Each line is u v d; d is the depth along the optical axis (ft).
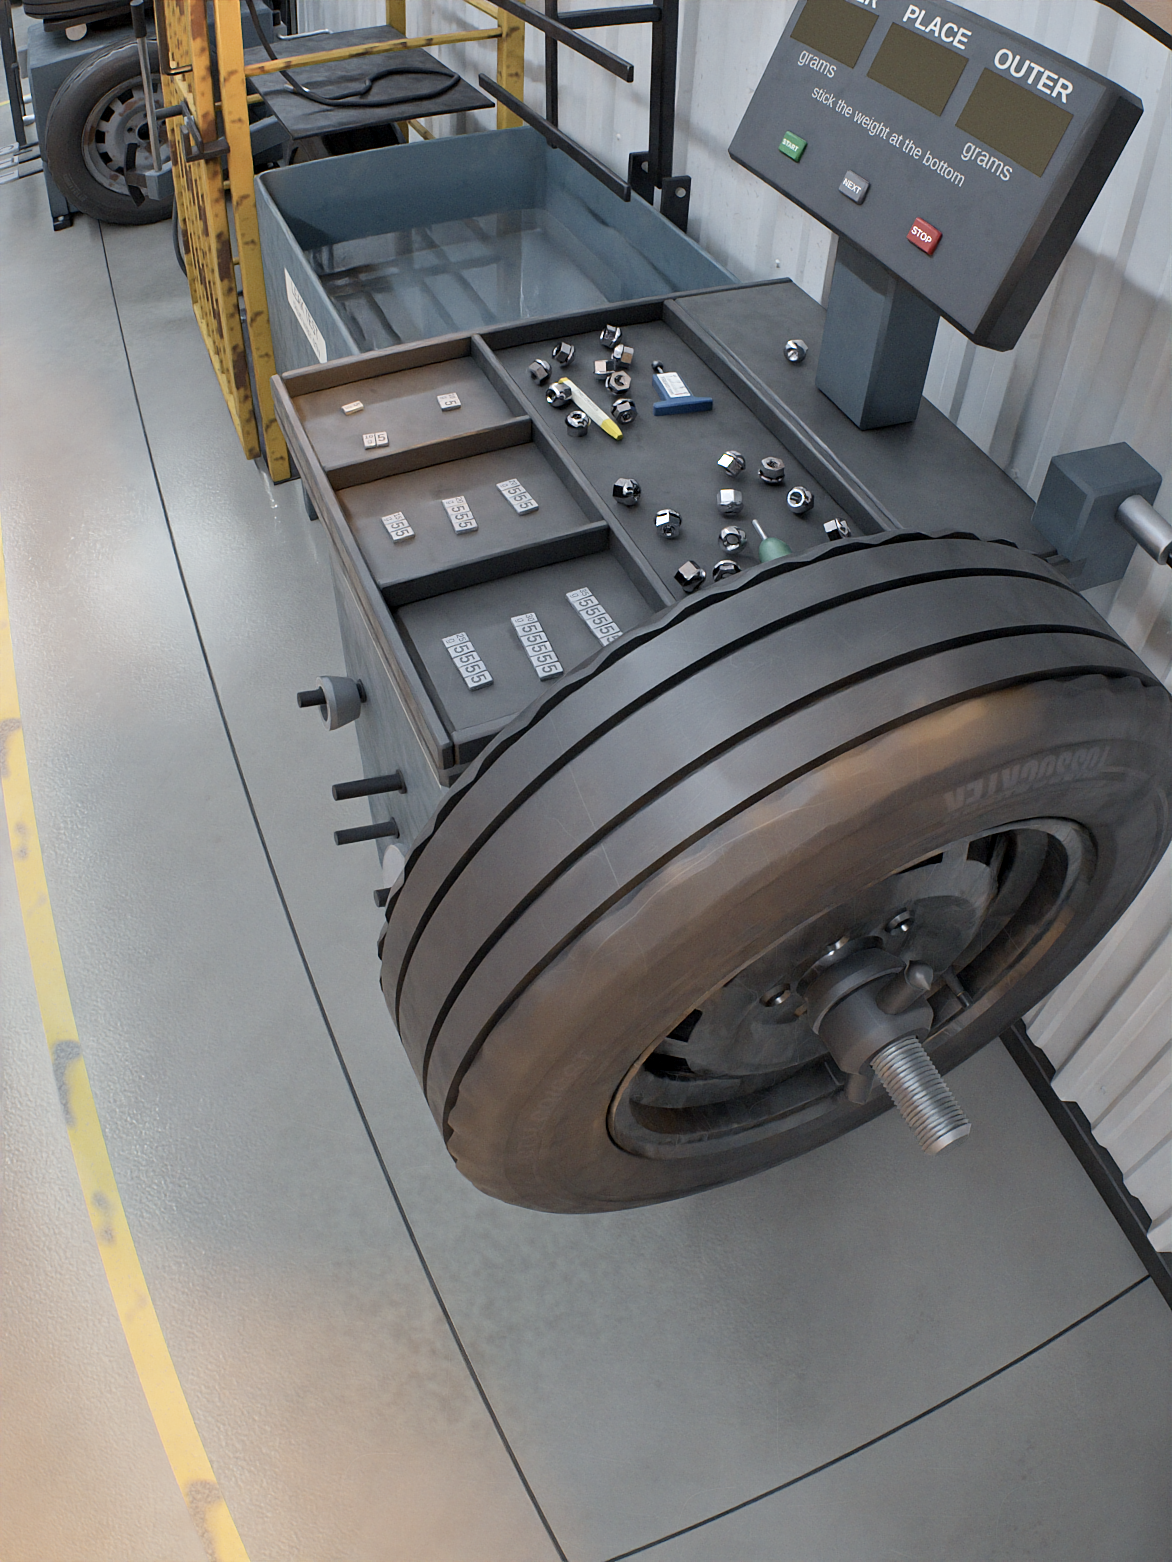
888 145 2.924
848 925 2.576
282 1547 3.781
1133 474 3.172
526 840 2.239
